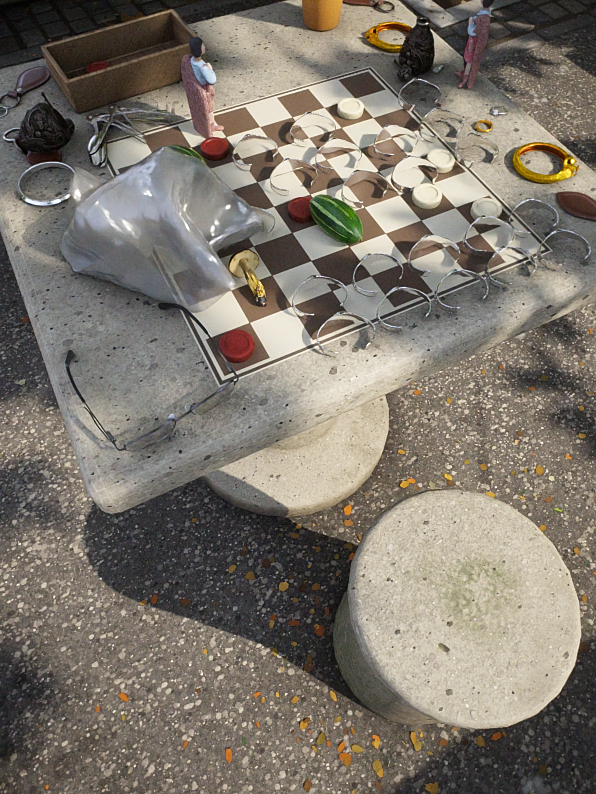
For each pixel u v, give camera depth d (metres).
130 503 0.533
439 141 0.754
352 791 1.002
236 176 0.715
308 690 1.082
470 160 0.736
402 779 1.013
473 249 0.641
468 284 0.628
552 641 0.722
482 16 0.737
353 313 0.582
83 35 0.792
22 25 2.270
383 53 0.860
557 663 0.709
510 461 1.328
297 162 0.707
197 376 0.563
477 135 0.732
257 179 0.712
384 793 1.002
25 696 1.072
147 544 1.220
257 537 1.230
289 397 0.552
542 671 0.704
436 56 0.857
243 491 1.223
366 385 0.572
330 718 1.059
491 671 0.703
